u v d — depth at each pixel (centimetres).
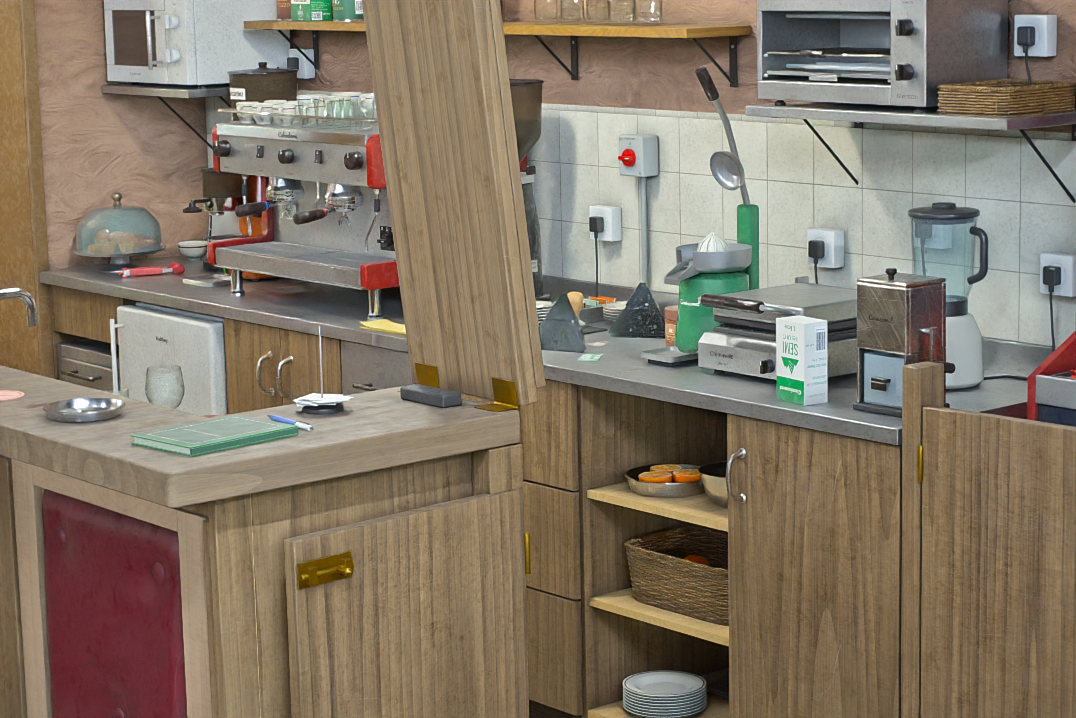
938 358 474.0
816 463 478.9
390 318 611.1
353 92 670.7
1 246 731.6
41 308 719.0
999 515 445.3
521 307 389.4
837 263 546.8
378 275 602.3
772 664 496.0
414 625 380.5
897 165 532.4
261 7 699.7
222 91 692.8
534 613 555.1
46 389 419.9
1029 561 441.7
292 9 679.0
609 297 605.7
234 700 368.3
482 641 391.3
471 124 383.8
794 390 486.4
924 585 460.3
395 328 591.2
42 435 379.9
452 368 404.4
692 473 535.3
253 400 636.3
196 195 750.7
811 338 482.8
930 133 523.9
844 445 472.3
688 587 524.7
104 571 392.1
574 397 535.7
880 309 471.2
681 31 550.8
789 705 493.6
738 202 572.4
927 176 526.1
